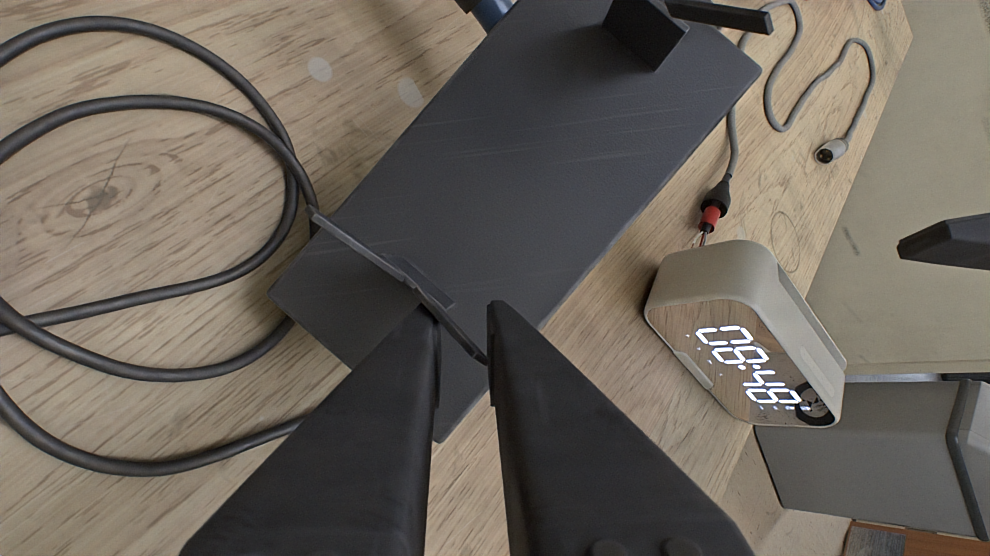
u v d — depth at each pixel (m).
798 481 2.106
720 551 0.069
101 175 0.194
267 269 0.225
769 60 0.579
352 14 0.269
